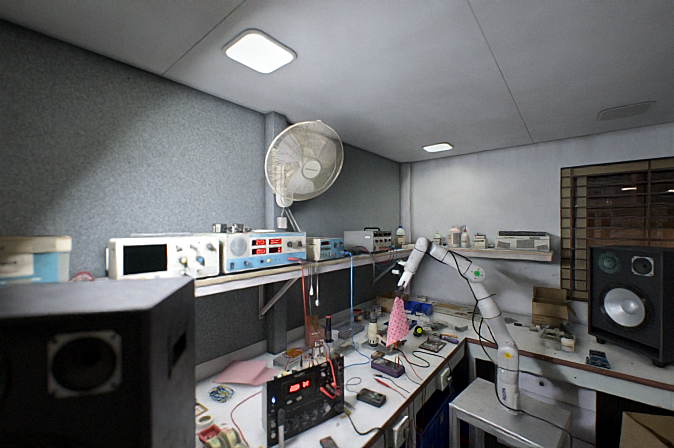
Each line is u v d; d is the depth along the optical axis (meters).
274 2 0.883
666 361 1.521
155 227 1.298
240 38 1.041
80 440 0.493
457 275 2.832
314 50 1.125
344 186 2.379
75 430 0.492
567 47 1.113
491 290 2.640
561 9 0.916
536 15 0.942
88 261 1.118
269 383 1.002
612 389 1.530
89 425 0.496
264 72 1.270
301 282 2.002
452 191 2.856
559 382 1.758
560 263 2.347
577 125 1.988
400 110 1.716
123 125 1.205
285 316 1.787
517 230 2.506
